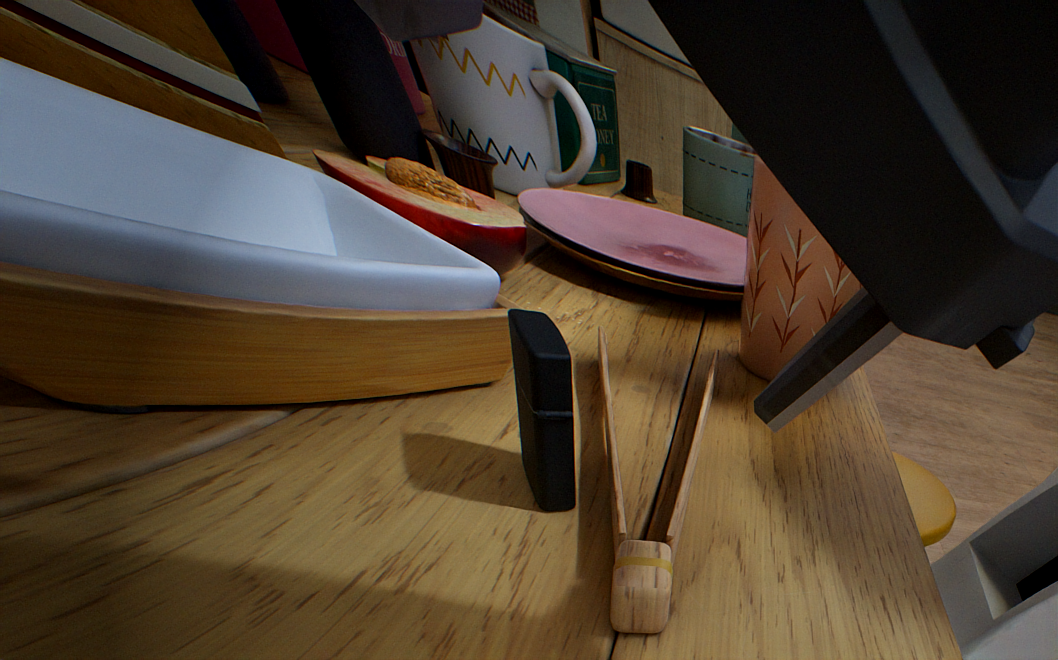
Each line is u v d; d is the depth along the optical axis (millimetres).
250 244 212
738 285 440
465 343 260
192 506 191
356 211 278
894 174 82
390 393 253
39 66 351
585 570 206
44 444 200
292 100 521
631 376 335
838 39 75
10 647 155
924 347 3343
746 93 83
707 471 277
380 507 206
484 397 278
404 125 470
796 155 85
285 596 172
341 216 280
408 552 193
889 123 78
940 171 79
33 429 203
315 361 228
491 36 503
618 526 196
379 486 214
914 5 72
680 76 2196
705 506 254
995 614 374
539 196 479
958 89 75
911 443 2260
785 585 226
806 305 350
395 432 240
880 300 95
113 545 177
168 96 358
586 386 312
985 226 81
